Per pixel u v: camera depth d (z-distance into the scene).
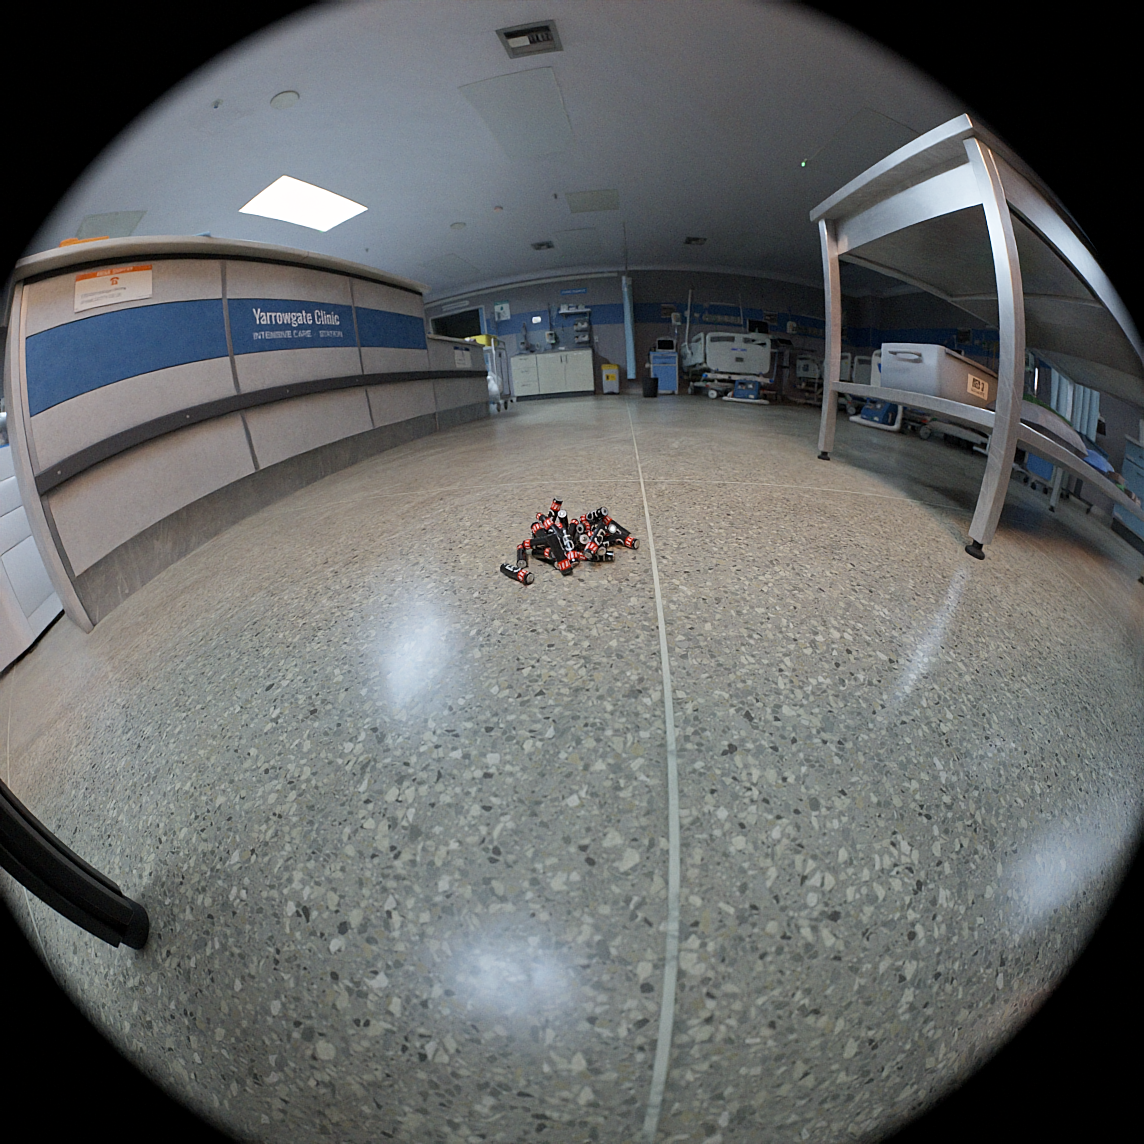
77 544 0.388
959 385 0.466
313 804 0.194
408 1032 0.081
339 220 2.071
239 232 1.433
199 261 0.495
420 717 0.265
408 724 0.259
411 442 2.077
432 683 0.298
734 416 2.150
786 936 0.109
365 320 1.475
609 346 5.957
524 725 0.255
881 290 3.517
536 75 0.713
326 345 1.263
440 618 0.382
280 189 1.175
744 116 0.892
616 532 0.506
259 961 0.091
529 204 2.691
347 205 1.857
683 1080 0.057
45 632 0.483
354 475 1.316
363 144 1.082
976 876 0.079
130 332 0.381
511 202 2.599
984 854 0.086
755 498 0.642
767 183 1.763
